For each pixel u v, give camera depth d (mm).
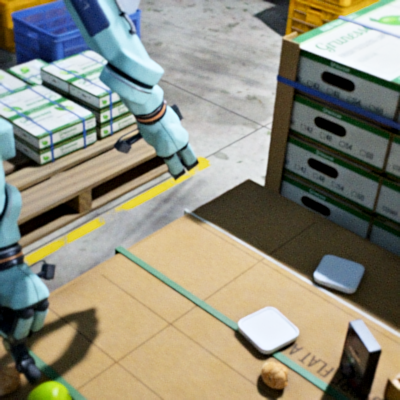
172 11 4963
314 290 1486
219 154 3439
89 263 2737
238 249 1585
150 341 1347
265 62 4340
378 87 1544
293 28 4553
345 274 1512
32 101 3170
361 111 1585
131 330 1368
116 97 3164
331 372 1306
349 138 1649
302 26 4506
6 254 1118
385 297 1480
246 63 4315
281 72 1694
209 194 3157
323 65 1617
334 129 1768
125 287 1466
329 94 1638
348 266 1534
